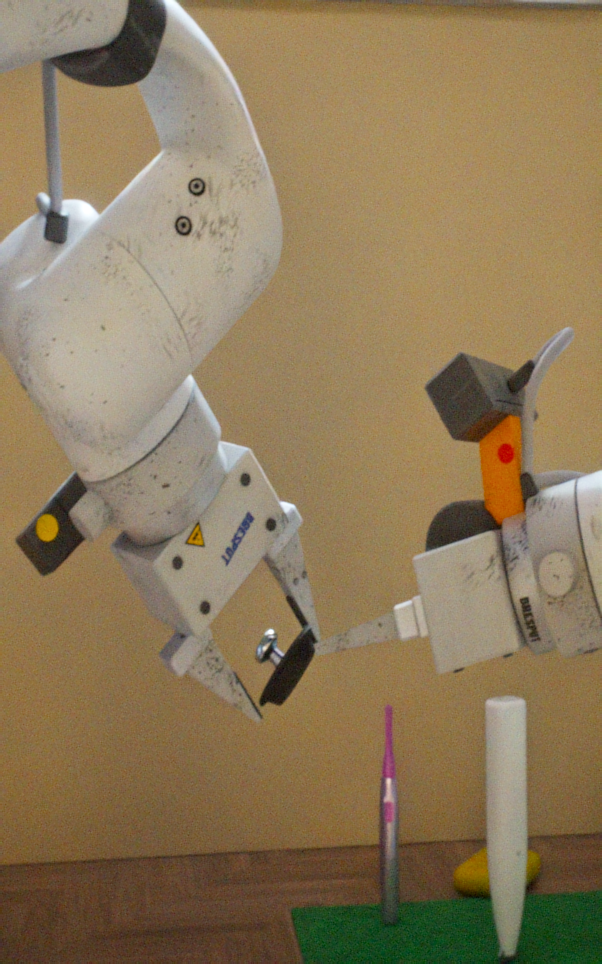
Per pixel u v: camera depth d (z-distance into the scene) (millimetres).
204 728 1403
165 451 714
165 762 1398
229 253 638
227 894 1287
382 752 1430
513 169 1451
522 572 723
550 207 1457
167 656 764
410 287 1435
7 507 1376
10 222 1377
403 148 1434
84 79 596
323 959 1120
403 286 1434
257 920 1221
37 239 683
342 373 1425
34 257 673
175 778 1399
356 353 1427
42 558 794
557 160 1458
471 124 1445
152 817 1396
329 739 1422
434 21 1439
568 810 1458
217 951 1152
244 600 1410
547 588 699
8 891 1300
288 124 1417
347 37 1426
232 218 638
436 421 1439
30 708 1379
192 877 1335
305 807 1418
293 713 1416
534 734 1453
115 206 642
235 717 1408
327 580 1422
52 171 658
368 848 1419
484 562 724
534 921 1200
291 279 1417
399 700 1432
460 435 708
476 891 1256
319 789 1420
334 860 1382
